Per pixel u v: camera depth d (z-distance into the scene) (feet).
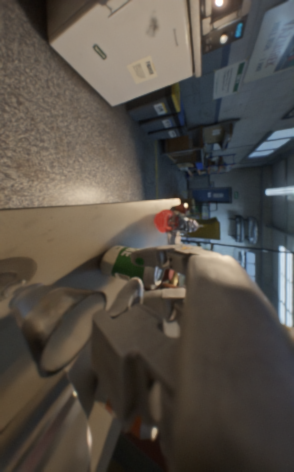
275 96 5.487
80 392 0.618
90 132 3.419
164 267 0.397
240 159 14.583
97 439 0.709
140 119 5.504
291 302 11.072
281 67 4.221
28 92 2.219
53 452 0.303
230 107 6.124
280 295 12.872
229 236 19.444
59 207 0.541
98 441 0.715
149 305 0.370
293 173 13.104
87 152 3.323
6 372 0.391
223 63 4.109
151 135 6.913
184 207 2.428
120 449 2.547
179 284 5.387
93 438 0.685
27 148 2.197
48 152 2.492
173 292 0.394
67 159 2.836
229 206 19.325
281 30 3.282
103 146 3.852
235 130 8.246
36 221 0.466
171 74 3.031
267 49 3.701
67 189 2.828
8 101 1.991
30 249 0.449
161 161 9.013
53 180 2.568
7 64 1.986
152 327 0.192
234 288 0.170
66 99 2.832
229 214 19.355
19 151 2.102
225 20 2.358
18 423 0.344
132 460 2.433
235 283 0.178
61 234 0.546
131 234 1.061
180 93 5.064
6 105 1.970
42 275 0.480
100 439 0.729
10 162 2.003
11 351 0.402
